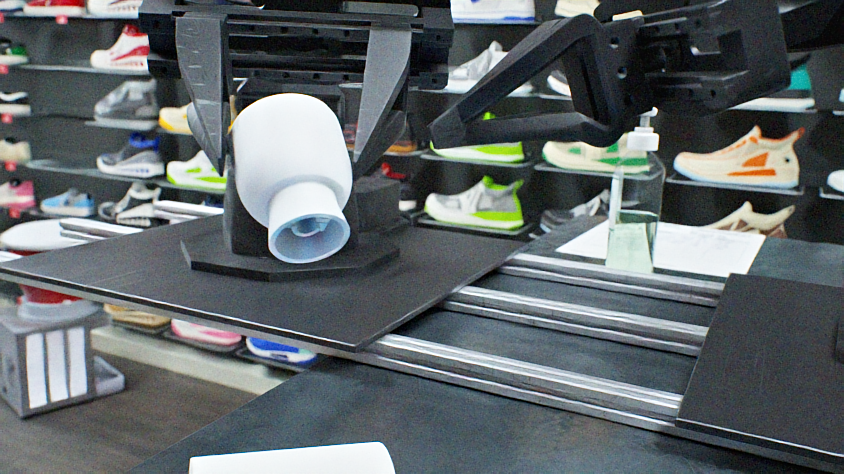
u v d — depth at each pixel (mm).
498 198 2286
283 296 620
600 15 386
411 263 742
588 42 305
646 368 571
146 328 3287
